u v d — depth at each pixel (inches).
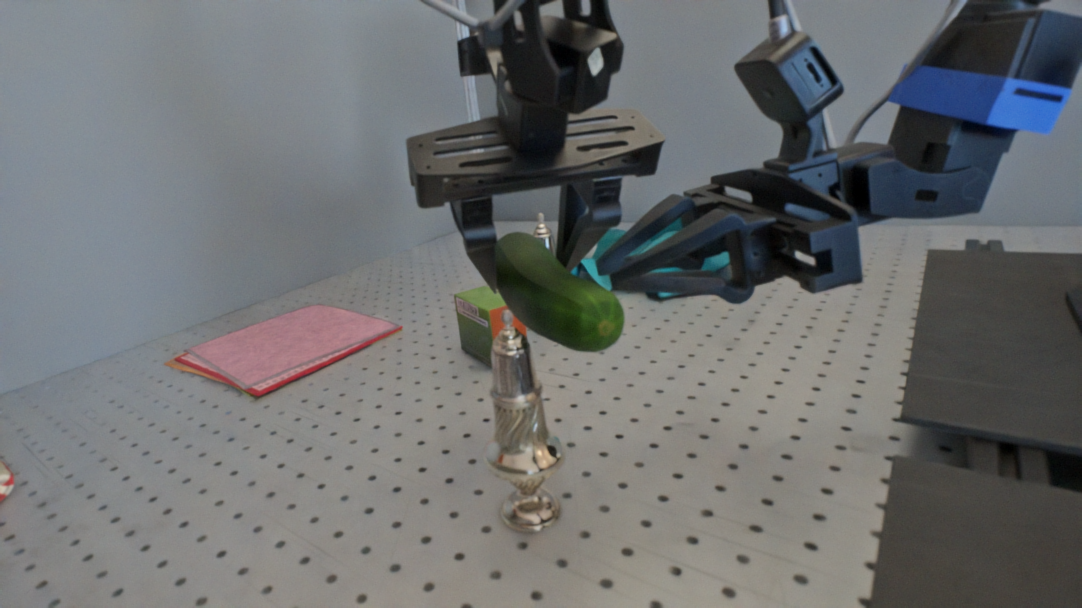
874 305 22.57
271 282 36.39
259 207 35.62
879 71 31.93
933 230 31.07
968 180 13.27
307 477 16.40
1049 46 11.87
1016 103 12.20
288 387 22.68
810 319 22.13
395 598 11.71
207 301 33.29
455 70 49.01
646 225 15.06
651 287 13.66
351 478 16.06
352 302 33.14
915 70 14.16
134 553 14.18
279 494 15.77
